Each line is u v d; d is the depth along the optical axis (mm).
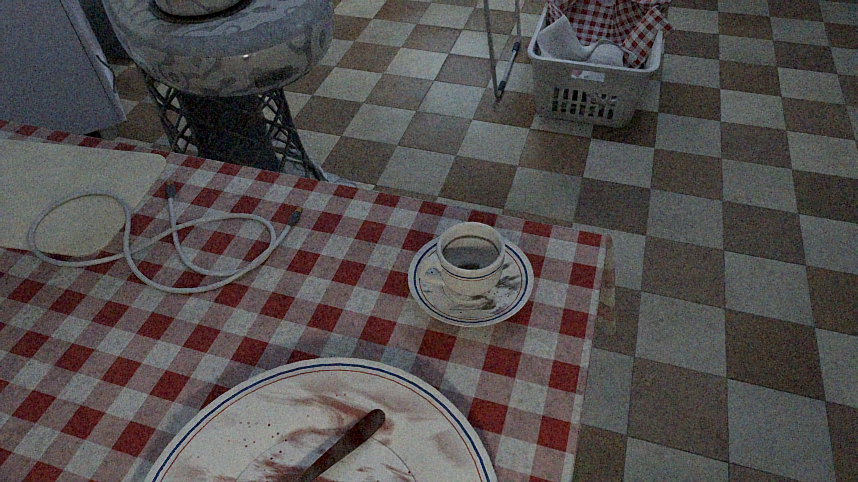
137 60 923
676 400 1302
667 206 1715
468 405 486
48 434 482
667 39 2357
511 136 1965
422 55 2338
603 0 2224
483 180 1820
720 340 1403
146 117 2113
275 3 917
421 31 2470
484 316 532
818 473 1185
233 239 625
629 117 1942
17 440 479
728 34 2367
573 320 540
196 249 617
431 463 441
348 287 575
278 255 607
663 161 1852
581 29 2256
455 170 1857
